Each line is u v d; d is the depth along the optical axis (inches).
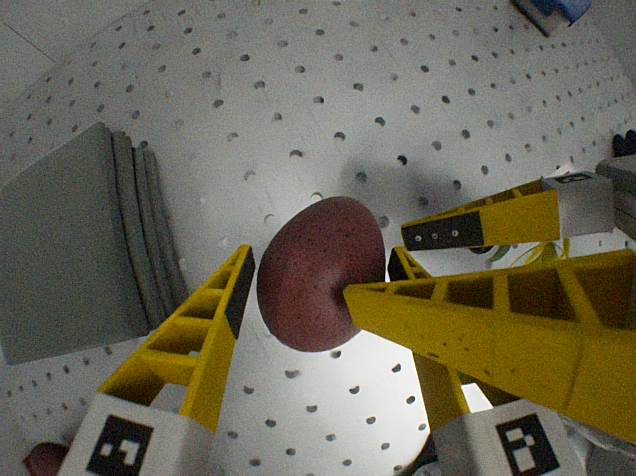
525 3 9.65
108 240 5.47
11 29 8.71
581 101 10.21
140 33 9.34
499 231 3.31
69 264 5.30
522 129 9.77
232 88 9.31
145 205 7.60
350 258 3.44
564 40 10.52
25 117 8.88
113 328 5.27
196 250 8.95
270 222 9.57
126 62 9.25
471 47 9.93
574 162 9.87
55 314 5.26
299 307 3.29
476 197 9.45
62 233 5.33
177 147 9.11
